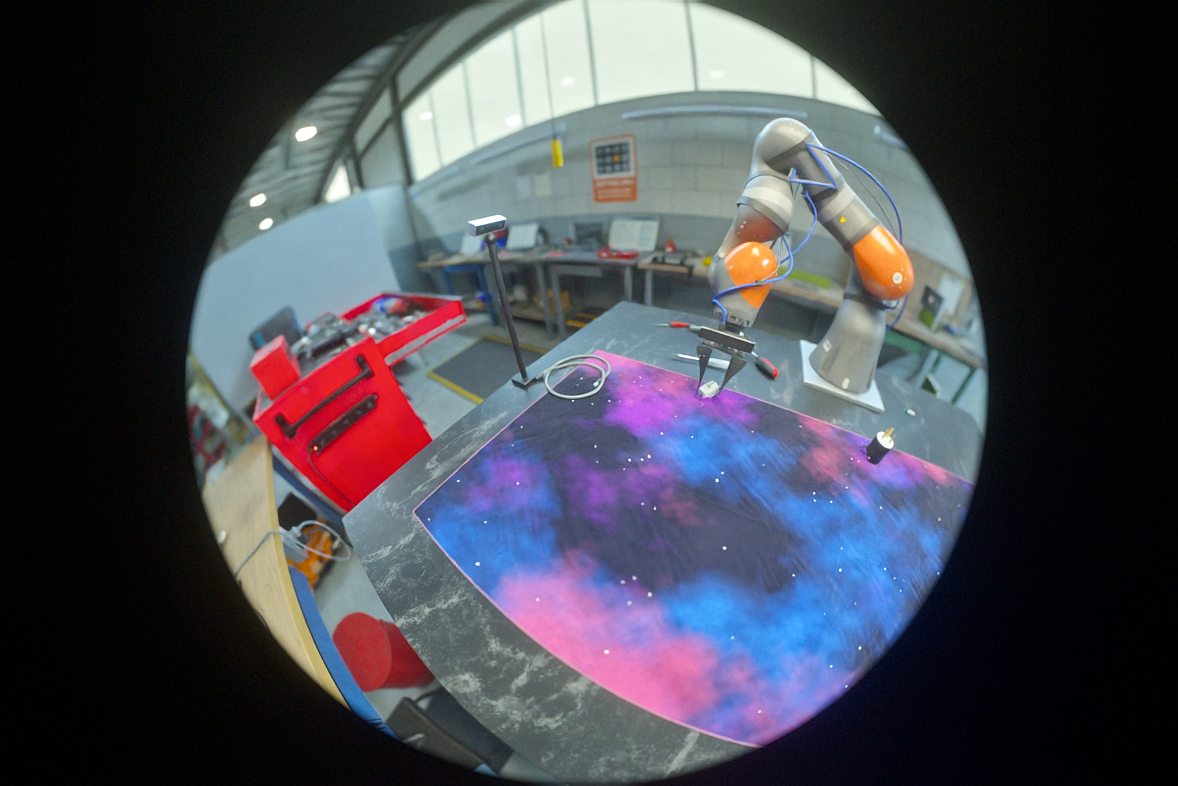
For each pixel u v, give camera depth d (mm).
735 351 572
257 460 522
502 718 181
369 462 972
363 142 3370
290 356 674
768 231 483
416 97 2194
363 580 958
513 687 222
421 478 516
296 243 1179
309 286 1402
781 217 441
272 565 276
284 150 2039
